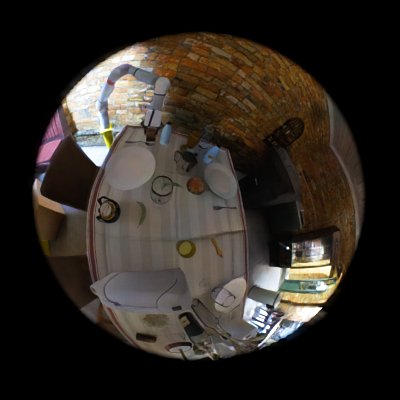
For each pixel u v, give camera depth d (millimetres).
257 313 930
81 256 221
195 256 385
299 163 1593
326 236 548
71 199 246
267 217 2117
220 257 434
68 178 215
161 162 470
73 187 266
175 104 707
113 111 573
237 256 479
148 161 426
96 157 822
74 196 276
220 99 668
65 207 410
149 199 385
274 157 980
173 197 439
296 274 1791
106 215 238
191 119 933
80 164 309
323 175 944
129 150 389
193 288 316
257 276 1364
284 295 1087
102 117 346
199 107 778
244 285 404
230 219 545
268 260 1666
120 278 158
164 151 501
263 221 1966
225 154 761
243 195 1542
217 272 395
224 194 572
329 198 800
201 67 308
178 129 1055
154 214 375
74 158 238
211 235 457
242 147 1416
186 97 645
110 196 303
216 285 362
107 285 104
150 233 341
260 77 296
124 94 436
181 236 394
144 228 337
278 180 944
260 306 1063
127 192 347
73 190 267
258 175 1293
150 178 396
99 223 245
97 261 181
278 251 1486
